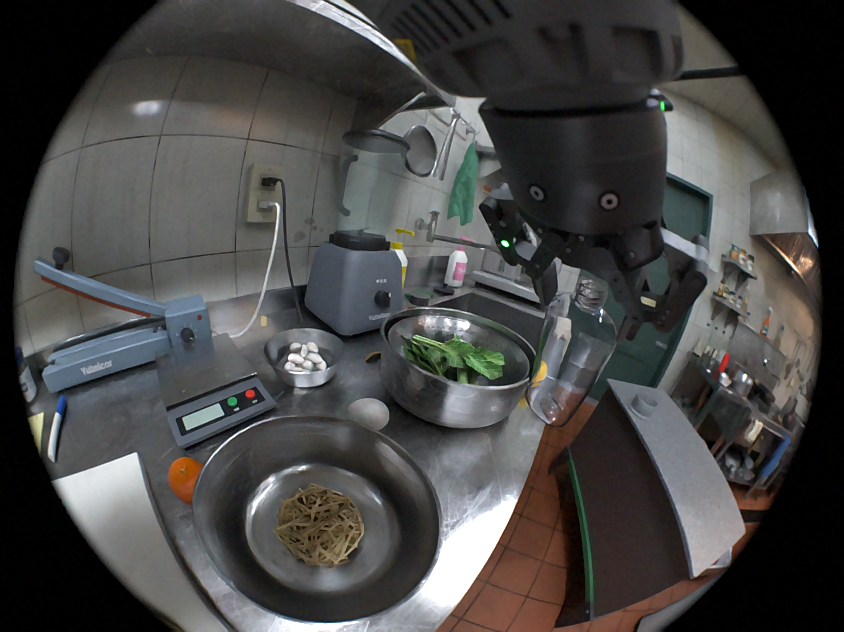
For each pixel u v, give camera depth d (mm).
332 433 232
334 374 406
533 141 57
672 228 1194
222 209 385
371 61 318
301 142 464
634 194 52
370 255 518
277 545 130
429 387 301
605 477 652
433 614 94
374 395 378
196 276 383
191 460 148
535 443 319
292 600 72
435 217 910
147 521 62
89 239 139
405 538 163
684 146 834
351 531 156
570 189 63
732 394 543
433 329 511
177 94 174
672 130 853
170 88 152
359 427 232
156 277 303
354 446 232
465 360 371
